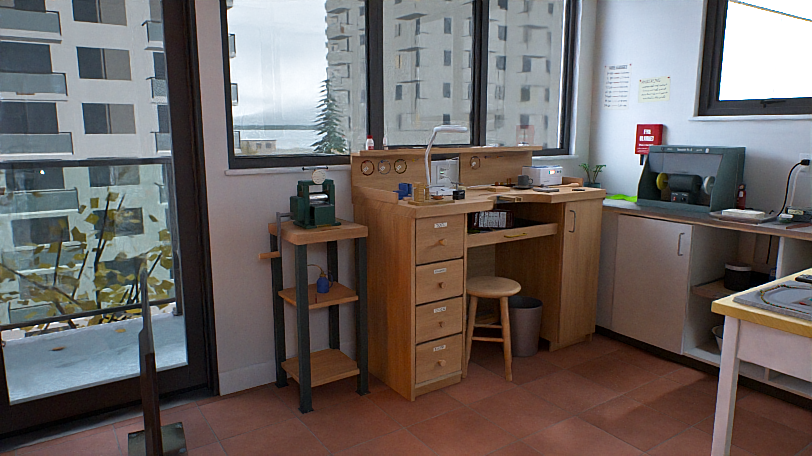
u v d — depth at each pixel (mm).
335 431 2263
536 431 2263
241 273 2553
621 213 3082
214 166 2417
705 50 3158
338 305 2772
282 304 2598
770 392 2556
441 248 2481
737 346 1506
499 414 2396
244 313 2588
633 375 2773
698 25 3132
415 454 2103
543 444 2169
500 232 2704
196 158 2432
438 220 2449
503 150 3210
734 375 1523
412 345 2465
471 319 2712
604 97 3685
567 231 2927
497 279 2854
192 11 2279
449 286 2540
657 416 2379
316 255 2758
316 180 2435
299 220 2405
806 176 2760
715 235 2868
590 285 3106
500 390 2615
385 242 2560
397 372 2582
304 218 2417
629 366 2877
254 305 2610
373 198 2613
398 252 2474
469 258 3259
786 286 1614
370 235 2671
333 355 2716
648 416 2379
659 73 3352
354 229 2422
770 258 2937
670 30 3270
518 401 2510
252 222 2548
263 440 2198
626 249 3048
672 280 2841
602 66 3677
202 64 2330
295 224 2495
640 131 3450
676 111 3287
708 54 3146
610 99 3649
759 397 2546
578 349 3099
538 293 3105
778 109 2879
